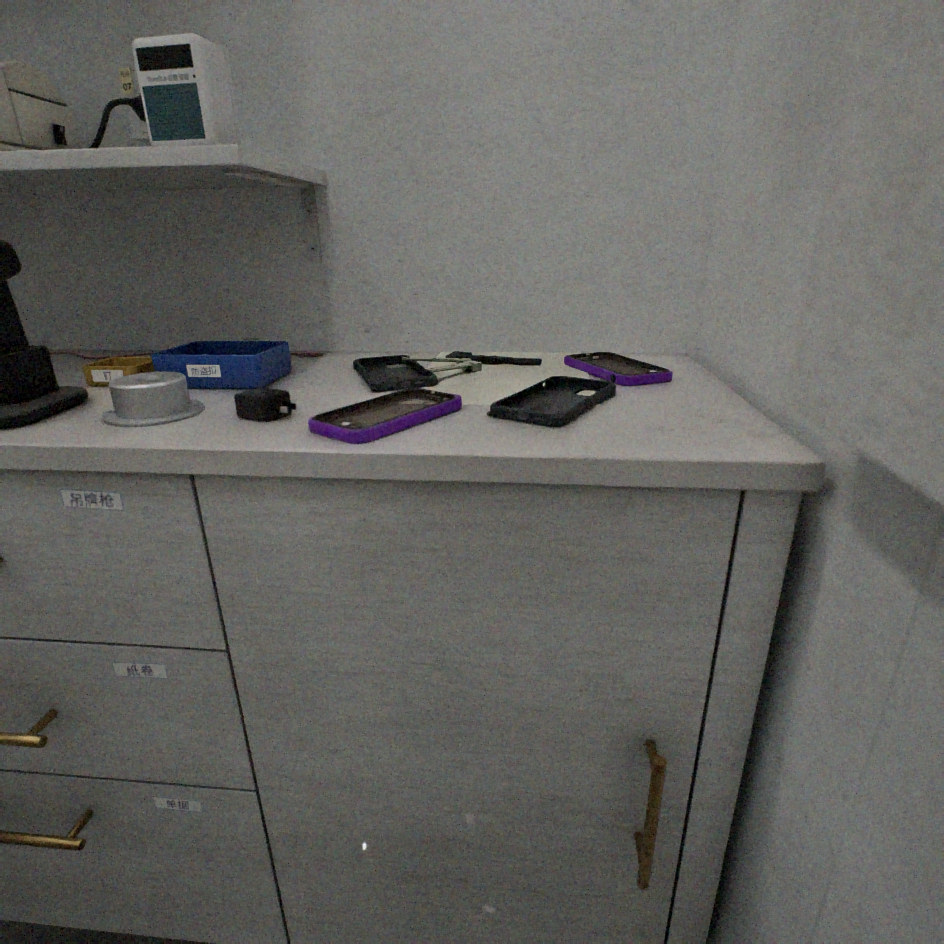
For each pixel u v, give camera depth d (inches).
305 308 34.81
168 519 20.64
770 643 22.06
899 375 11.03
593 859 24.87
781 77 22.37
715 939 27.44
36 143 26.95
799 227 20.50
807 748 18.96
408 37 29.24
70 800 26.90
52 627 23.08
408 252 33.04
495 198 31.56
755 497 18.15
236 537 20.63
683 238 31.36
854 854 16.12
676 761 22.41
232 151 22.53
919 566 13.74
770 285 22.92
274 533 20.41
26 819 27.74
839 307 13.28
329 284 34.15
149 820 26.86
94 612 22.57
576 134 30.07
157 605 22.13
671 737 22.00
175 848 27.42
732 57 28.22
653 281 32.31
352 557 20.46
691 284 32.17
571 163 30.58
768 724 22.06
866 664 15.78
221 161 22.70
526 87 29.53
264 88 30.72
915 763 13.70
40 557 21.84
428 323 34.41
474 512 19.33
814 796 18.43
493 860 25.52
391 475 18.78
